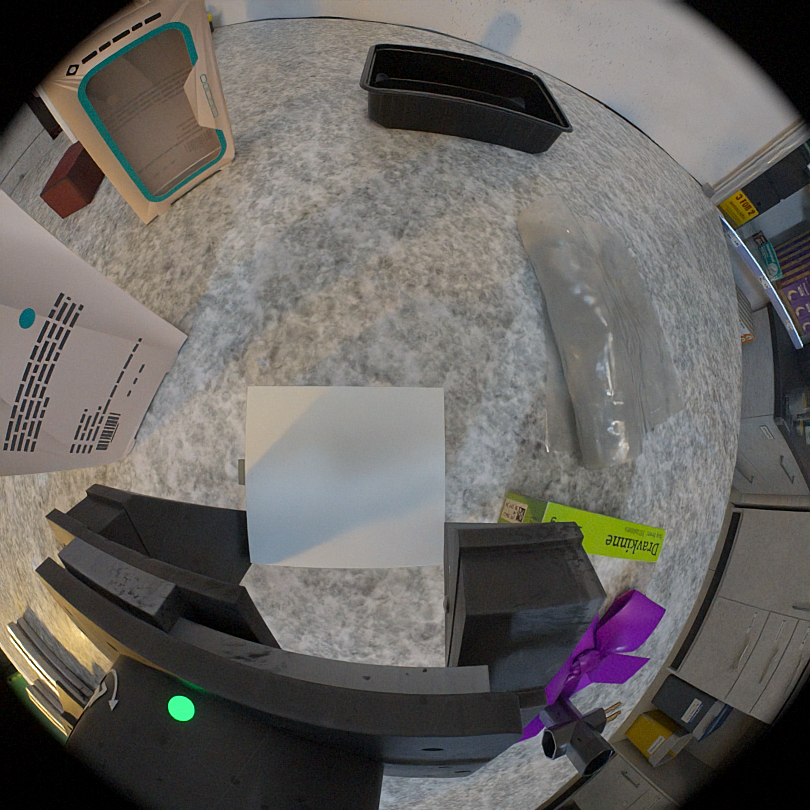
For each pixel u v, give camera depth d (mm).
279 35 226
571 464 186
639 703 895
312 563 124
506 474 180
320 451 131
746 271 557
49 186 107
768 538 765
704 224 269
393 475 134
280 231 181
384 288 184
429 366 182
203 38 66
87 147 73
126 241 164
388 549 129
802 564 479
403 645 158
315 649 150
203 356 165
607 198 230
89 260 157
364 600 159
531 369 190
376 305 182
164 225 170
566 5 136
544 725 146
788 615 416
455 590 59
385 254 188
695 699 642
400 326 183
